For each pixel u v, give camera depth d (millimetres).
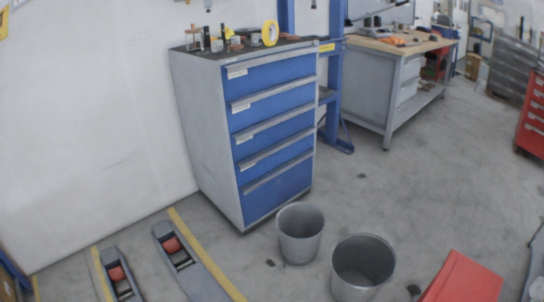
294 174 1523
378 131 2120
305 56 1207
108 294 1042
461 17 4916
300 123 1377
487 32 6250
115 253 1203
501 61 3022
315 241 1169
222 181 1318
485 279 609
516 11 4807
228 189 1295
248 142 1182
